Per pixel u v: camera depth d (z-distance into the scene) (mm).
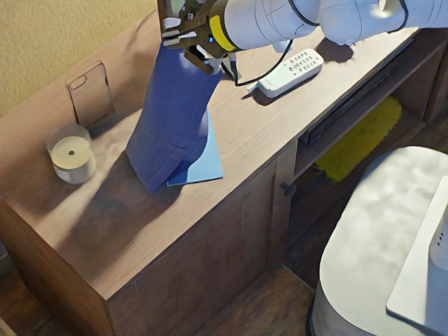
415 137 2134
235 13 1003
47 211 1345
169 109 1232
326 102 1468
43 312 1865
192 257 1436
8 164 1399
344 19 890
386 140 2046
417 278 1565
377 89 1746
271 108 1462
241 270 1693
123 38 1562
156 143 1282
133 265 1287
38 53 1541
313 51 1507
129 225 1328
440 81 1948
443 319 1517
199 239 1389
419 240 1612
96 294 1279
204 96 1260
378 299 1552
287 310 1861
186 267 1444
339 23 894
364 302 1549
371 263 1596
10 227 1493
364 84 1690
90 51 1658
